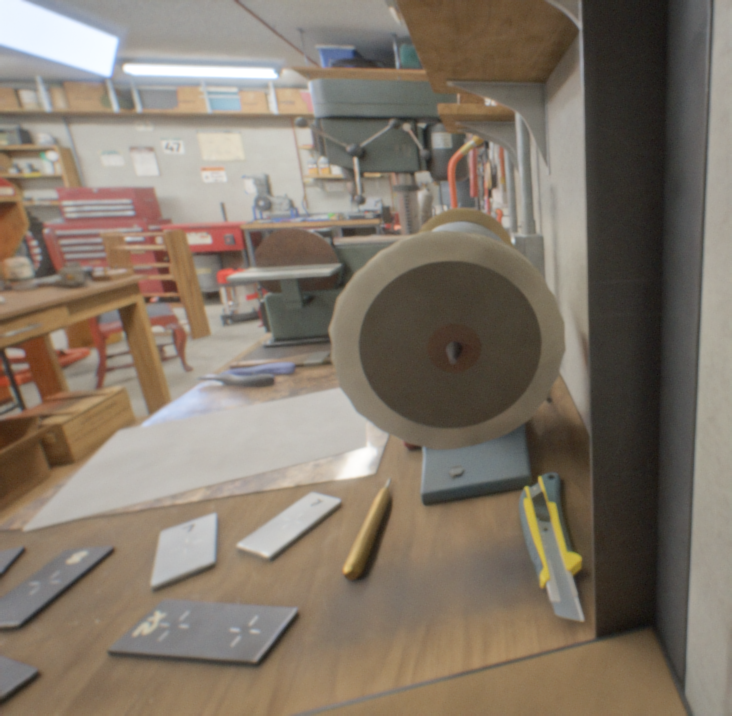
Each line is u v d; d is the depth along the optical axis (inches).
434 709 7.96
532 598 13.66
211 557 15.25
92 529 17.02
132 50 148.05
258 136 209.53
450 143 60.82
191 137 203.74
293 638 12.61
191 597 14.03
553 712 7.87
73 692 11.42
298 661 12.03
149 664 12.05
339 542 16.09
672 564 8.27
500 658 11.98
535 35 18.50
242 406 26.45
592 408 7.92
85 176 198.29
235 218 215.27
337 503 17.78
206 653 12.10
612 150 6.92
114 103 183.44
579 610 12.85
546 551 14.89
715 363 9.60
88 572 15.03
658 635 9.21
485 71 23.97
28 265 75.69
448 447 12.55
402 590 14.04
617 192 7.10
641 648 8.92
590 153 6.85
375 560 15.20
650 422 8.27
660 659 8.71
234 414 25.44
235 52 152.61
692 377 6.82
